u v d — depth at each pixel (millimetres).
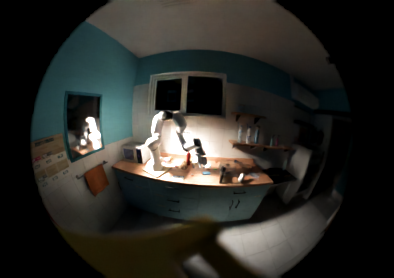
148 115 1385
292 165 1140
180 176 989
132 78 1189
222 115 1324
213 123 1325
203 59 1106
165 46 957
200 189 927
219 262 76
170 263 64
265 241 565
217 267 67
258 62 993
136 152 1107
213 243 125
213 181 921
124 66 917
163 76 1259
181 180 919
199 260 516
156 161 1010
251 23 340
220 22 461
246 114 1069
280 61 743
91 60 375
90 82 499
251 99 1179
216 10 296
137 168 1044
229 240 771
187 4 239
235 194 909
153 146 905
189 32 683
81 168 513
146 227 923
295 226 504
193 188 931
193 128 1369
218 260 81
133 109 1385
